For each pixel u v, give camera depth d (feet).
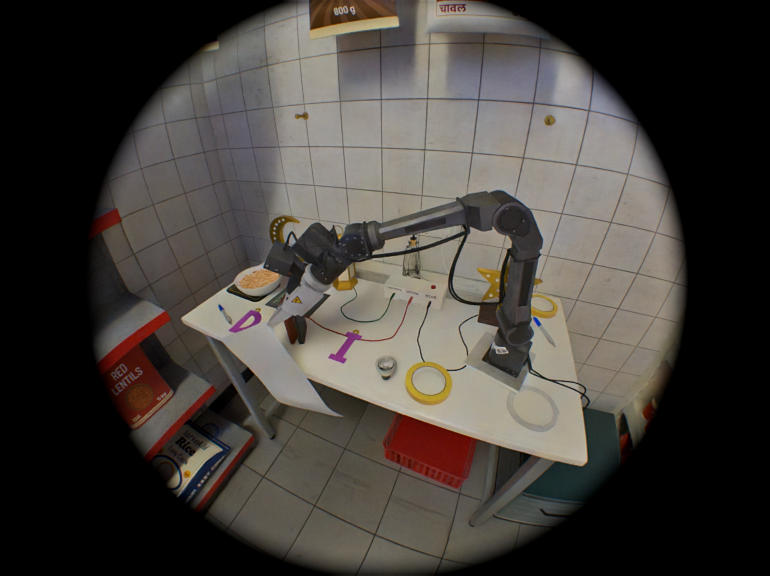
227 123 3.394
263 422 4.007
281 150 3.322
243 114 3.228
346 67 2.503
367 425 4.611
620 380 3.186
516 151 2.373
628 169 2.045
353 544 3.072
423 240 3.255
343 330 2.531
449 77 2.242
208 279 4.093
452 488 3.704
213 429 3.992
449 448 4.226
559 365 2.132
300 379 2.192
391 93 2.501
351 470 3.957
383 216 3.288
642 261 2.382
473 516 3.139
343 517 3.379
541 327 2.484
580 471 2.677
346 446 4.288
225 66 2.922
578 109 1.982
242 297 2.972
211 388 3.229
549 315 2.615
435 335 2.468
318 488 3.712
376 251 3.615
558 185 2.380
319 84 2.693
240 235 4.521
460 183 2.735
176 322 3.684
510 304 1.807
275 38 2.542
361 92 2.595
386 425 4.610
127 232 2.801
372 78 2.481
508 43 1.911
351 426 4.593
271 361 2.257
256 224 4.237
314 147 3.132
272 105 3.020
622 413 3.278
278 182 3.617
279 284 3.194
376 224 1.548
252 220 4.224
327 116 2.864
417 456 4.131
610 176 2.147
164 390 2.899
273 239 3.254
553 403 1.828
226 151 3.665
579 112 1.991
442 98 2.364
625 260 2.456
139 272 3.048
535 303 2.856
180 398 3.045
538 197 2.510
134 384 2.518
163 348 3.405
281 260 1.567
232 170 3.818
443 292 2.727
